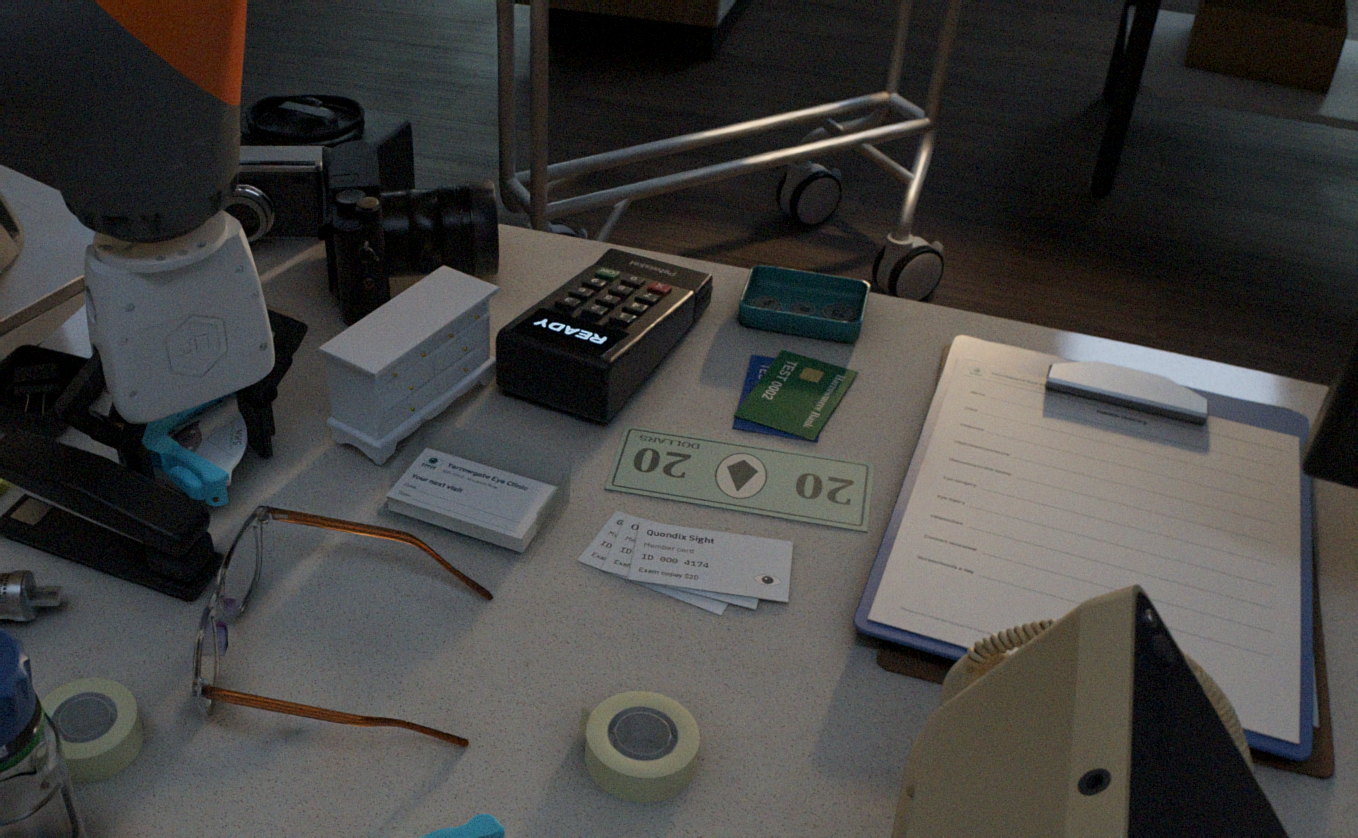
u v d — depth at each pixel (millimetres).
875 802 643
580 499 827
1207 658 668
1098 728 457
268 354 812
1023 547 743
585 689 713
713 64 3059
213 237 750
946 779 521
